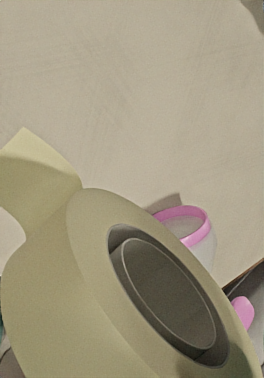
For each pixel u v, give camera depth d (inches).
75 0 13.23
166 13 14.92
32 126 14.24
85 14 13.56
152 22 14.80
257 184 21.26
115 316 3.59
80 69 14.23
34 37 13.09
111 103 15.33
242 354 4.68
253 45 17.41
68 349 3.63
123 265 4.19
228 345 4.60
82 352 3.59
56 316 3.70
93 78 14.59
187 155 18.17
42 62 13.52
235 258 22.96
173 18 15.13
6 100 13.47
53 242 3.97
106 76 14.79
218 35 16.37
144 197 17.97
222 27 16.31
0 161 4.77
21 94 13.62
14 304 3.96
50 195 4.90
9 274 4.21
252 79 18.16
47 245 4.01
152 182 17.84
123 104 15.59
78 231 4.03
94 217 4.40
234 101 18.18
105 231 4.37
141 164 17.16
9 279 4.16
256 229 22.79
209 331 4.64
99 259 3.97
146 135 16.68
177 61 15.95
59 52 13.65
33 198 4.96
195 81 16.74
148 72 15.54
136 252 4.87
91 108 15.02
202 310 4.84
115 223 4.63
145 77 15.57
